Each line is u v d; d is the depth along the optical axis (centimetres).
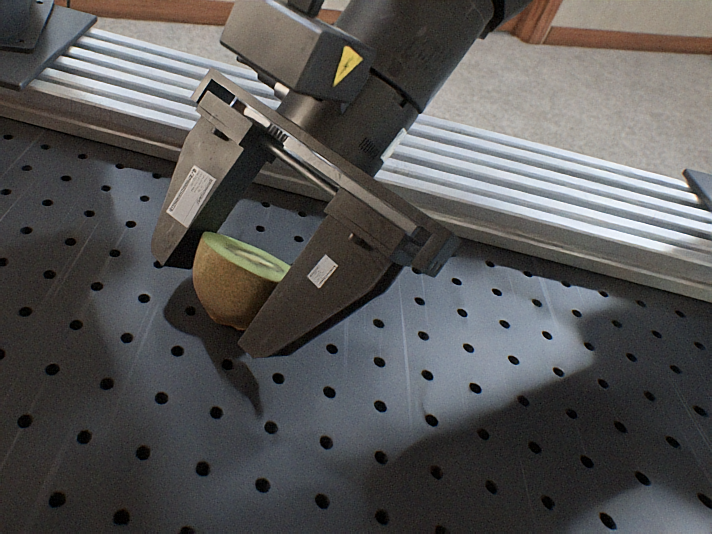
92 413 24.8
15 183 35.1
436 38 24.8
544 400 30.2
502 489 25.8
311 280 25.3
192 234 29.3
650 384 32.6
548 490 26.2
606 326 35.7
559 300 36.7
